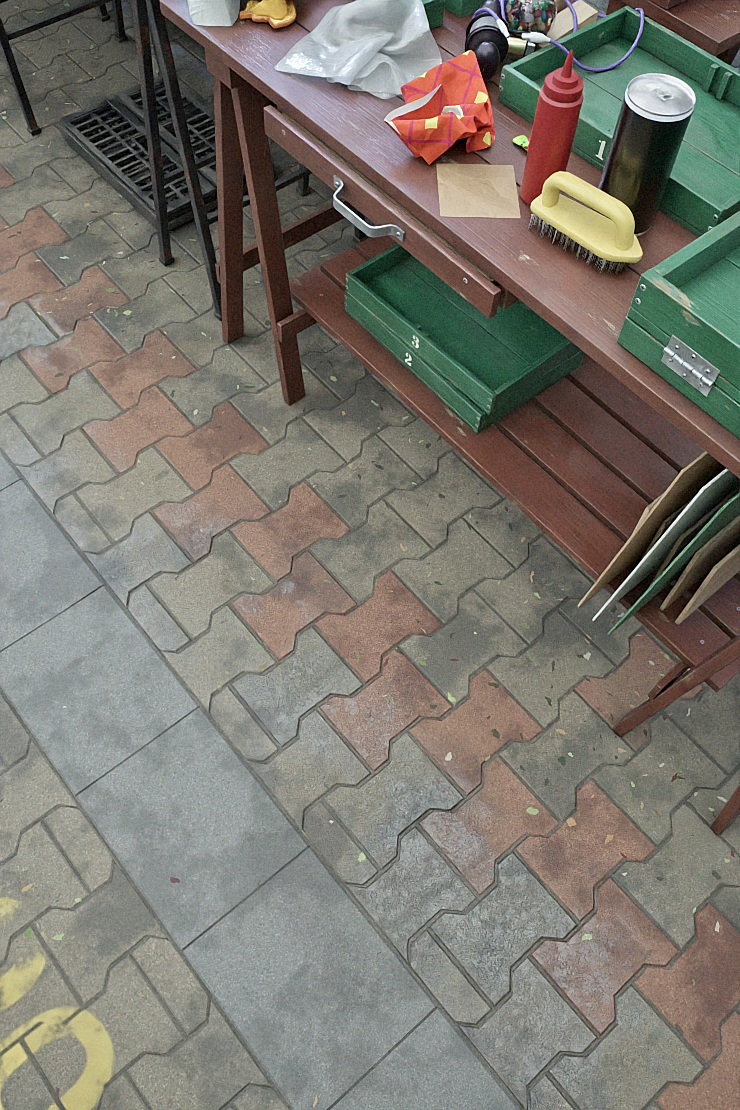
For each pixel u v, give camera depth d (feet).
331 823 5.321
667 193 4.069
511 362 5.738
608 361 3.718
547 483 5.537
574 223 3.919
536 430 5.738
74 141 8.103
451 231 4.047
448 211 4.101
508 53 4.750
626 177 3.814
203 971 4.894
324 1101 4.609
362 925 5.042
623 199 3.899
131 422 6.735
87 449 6.600
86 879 5.111
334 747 5.549
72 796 5.349
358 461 6.631
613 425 5.781
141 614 5.951
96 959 4.905
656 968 4.985
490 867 5.227
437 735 5.611
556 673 5.848
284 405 6.865
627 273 3.945
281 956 4.952
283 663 5.816
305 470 6.573
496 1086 4.668
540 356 5.773
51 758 5.450
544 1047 4.768
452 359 5.536
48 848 5.188
